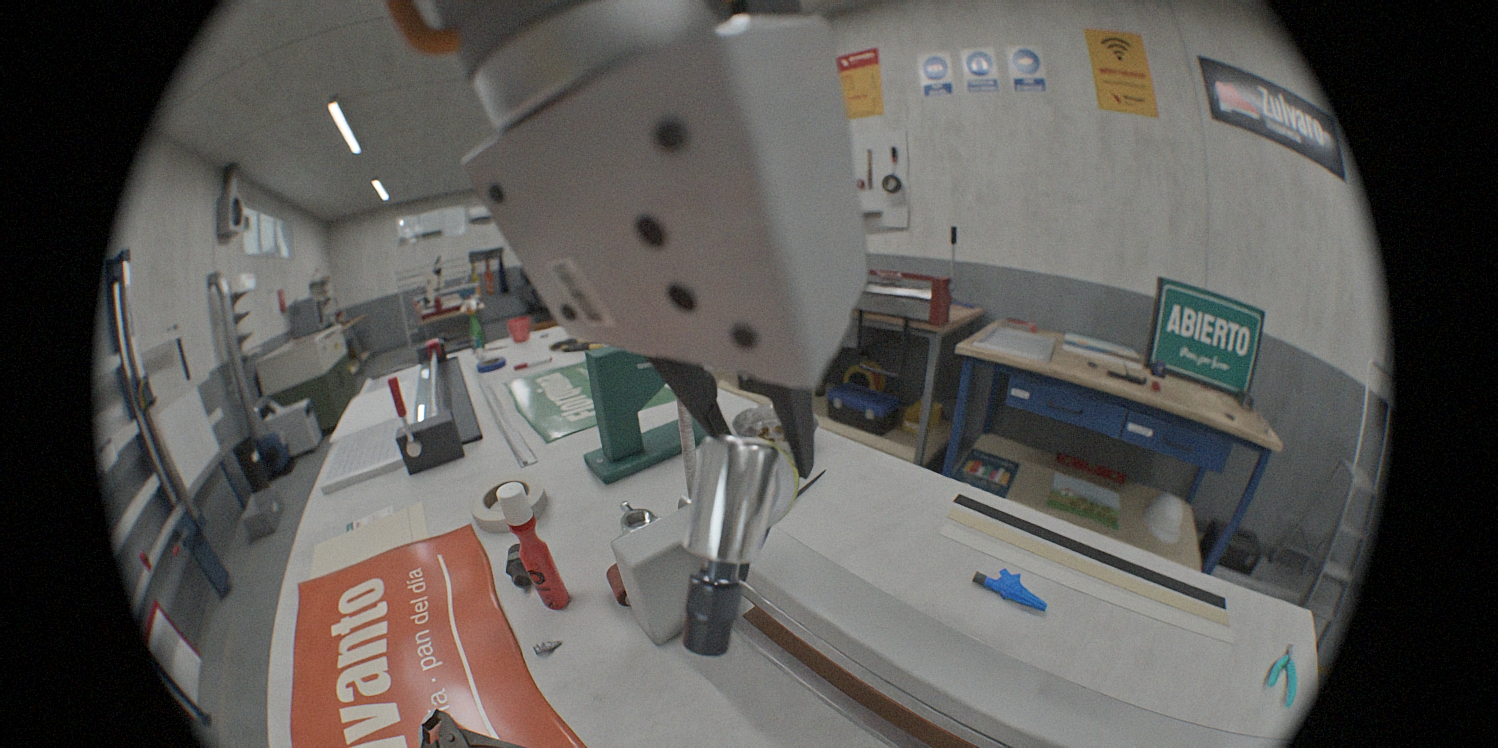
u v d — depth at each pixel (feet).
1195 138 2.384
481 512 1.562
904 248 7.388
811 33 0.196
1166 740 0.215
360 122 6.443
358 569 1.135
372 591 1.048
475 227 22.456
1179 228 3.258
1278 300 1.886
